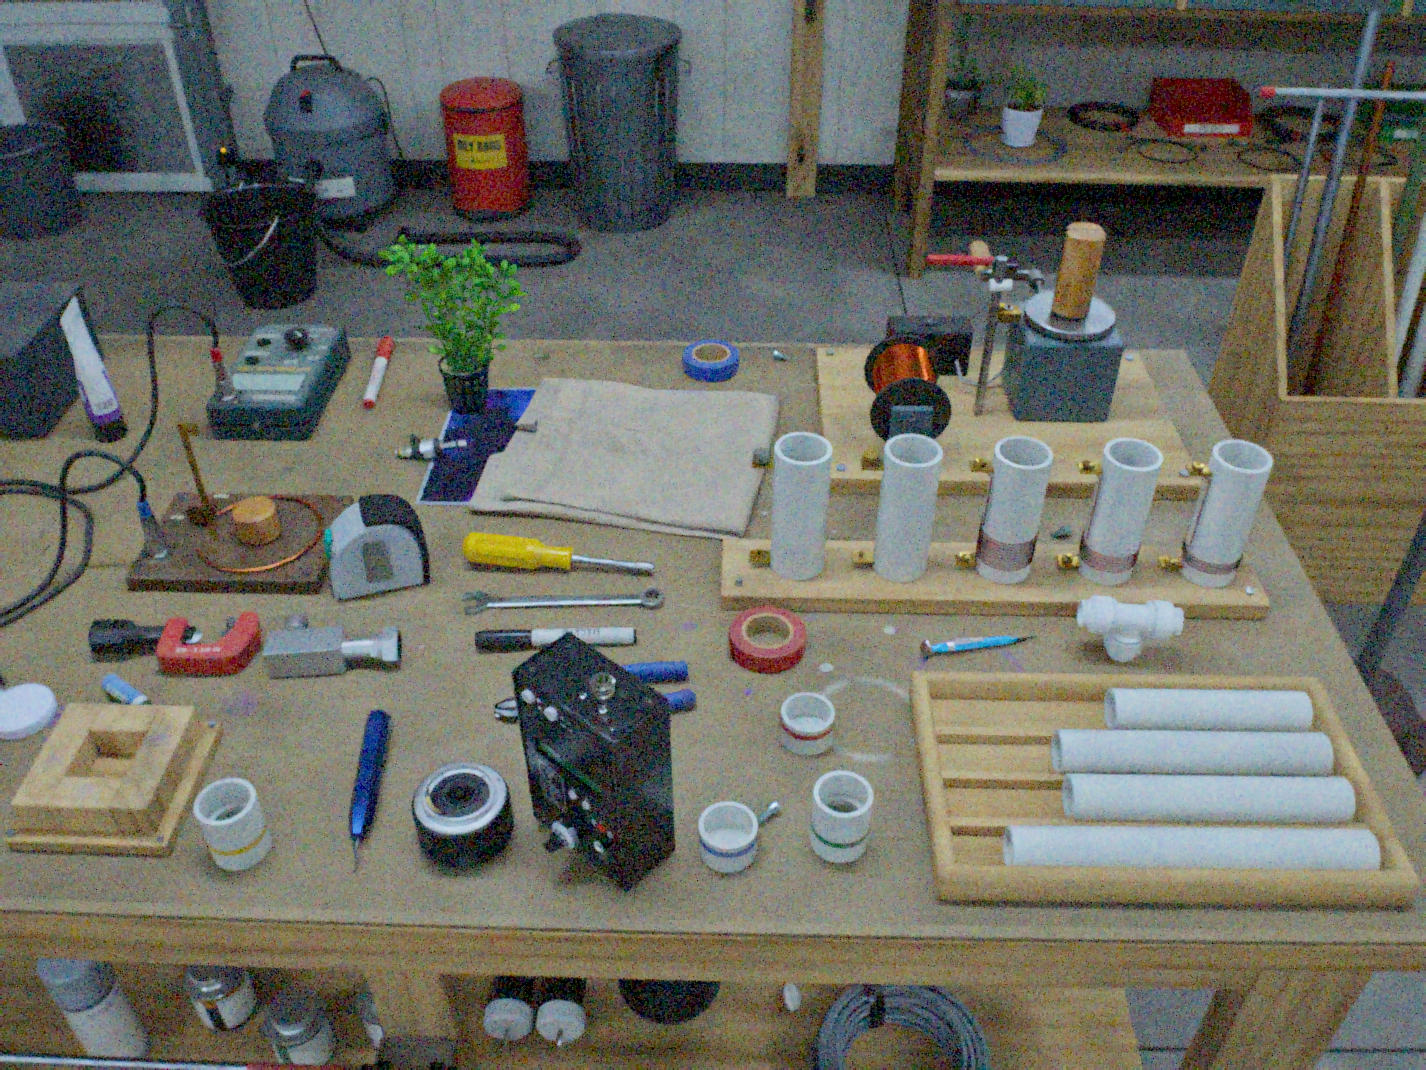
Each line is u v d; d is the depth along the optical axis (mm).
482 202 3719
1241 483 1008
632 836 821
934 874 855
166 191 3930
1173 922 830
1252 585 1081
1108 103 3664
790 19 3615
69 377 1326
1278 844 836
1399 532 2268
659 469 1231
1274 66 3657
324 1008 1385
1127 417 1291
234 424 1276
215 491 1216
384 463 1255
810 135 3787
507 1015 1406
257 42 3690
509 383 1378
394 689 1003
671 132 3596
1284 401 2099
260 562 1105
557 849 840
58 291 1328
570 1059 1421
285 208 3374
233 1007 1419
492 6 3612
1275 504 2235
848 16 3606
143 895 844
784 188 3936
